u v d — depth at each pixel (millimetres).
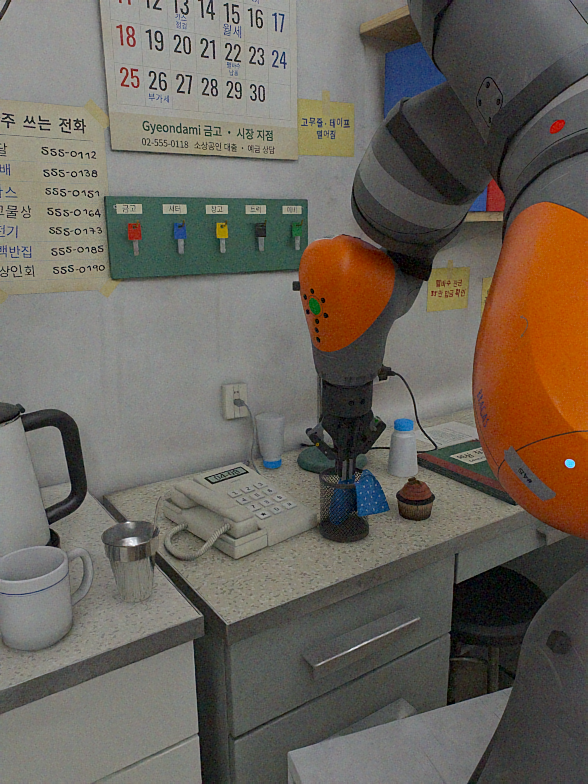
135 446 1224
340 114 1324
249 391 1342
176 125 1132
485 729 606
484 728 607
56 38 1006
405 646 1026
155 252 1152
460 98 539
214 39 1138
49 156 1035
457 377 1695
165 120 1120
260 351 1336
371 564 942
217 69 1153
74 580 834
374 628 952
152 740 769
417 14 547
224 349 1288
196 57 1127
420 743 590
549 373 327
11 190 1014
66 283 1090
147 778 777
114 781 751
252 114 1208
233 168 1218
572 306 335
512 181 462
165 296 1195
